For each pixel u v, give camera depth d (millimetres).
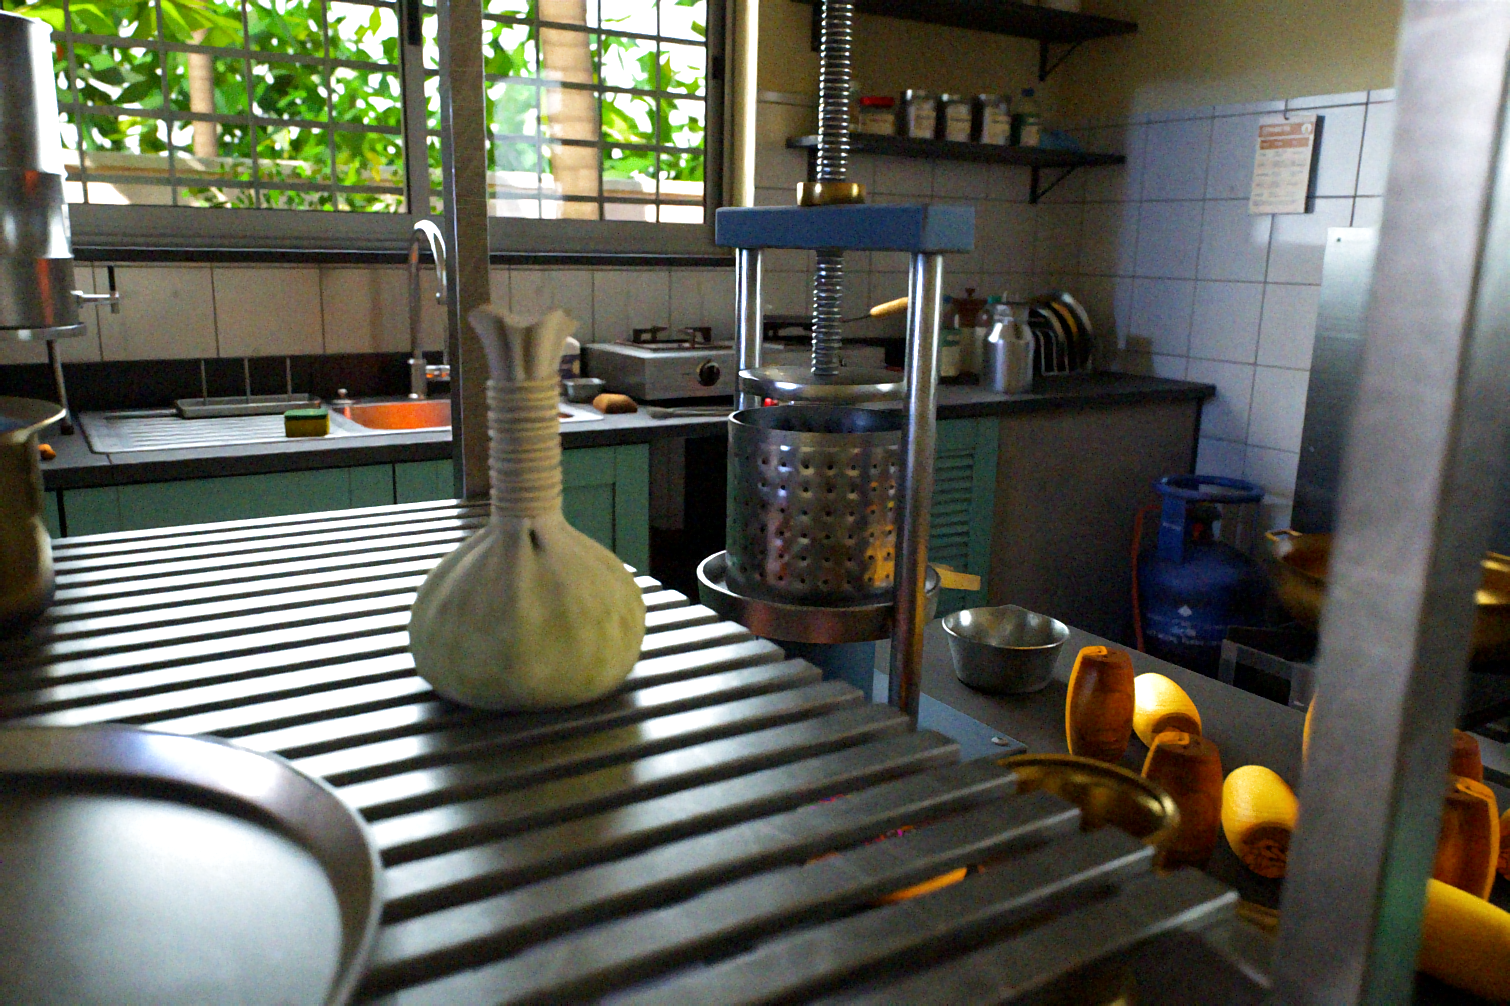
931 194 3179
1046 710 939
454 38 775
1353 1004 290
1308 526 2843
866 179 3051
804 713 475
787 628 793
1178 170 3055
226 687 479
